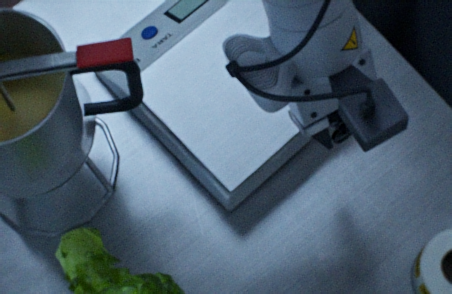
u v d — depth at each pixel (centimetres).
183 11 95.3
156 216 91.1
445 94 152.5
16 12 73.2
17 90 78.5
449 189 91.9
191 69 90.3
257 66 67.2
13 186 79.6
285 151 88.6
